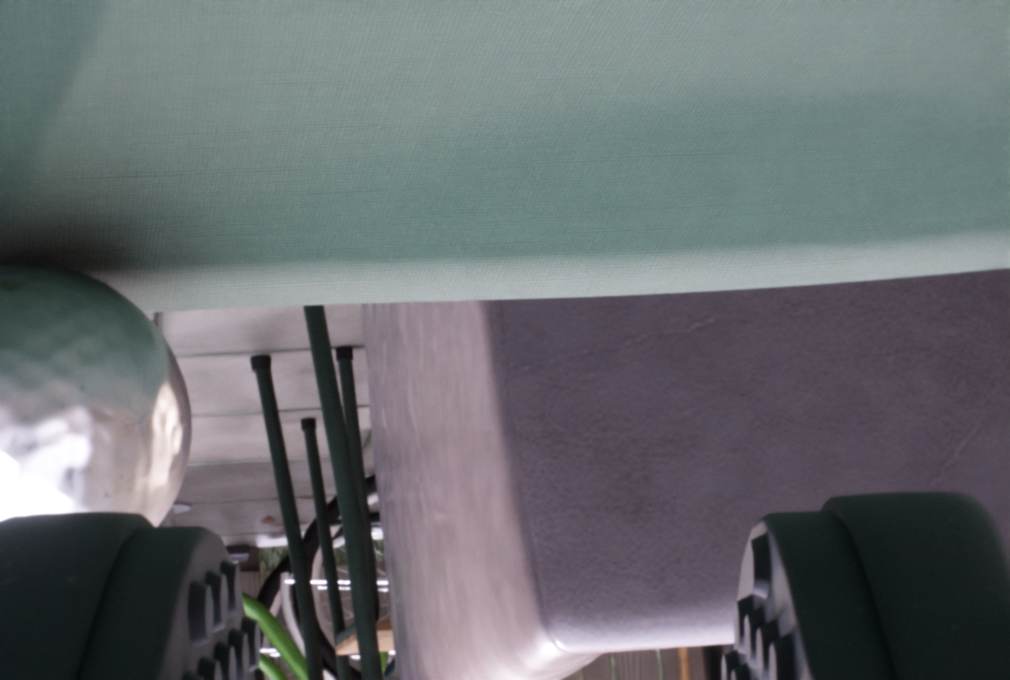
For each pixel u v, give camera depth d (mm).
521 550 1061
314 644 2979
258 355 3110
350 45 220
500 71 230
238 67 222
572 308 1081
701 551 1058
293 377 3266
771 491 1070
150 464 240
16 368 231
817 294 1101
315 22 213
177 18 209
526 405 1067
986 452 1095
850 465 1080
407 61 225
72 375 233
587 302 1082
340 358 3106
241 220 254
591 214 263
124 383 237
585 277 276
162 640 82
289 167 245
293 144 240
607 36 224
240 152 240
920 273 289
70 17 206
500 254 269
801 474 1075
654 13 219
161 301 269
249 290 270
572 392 1069
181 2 205
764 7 221
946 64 240
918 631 80
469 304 1131
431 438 1311
